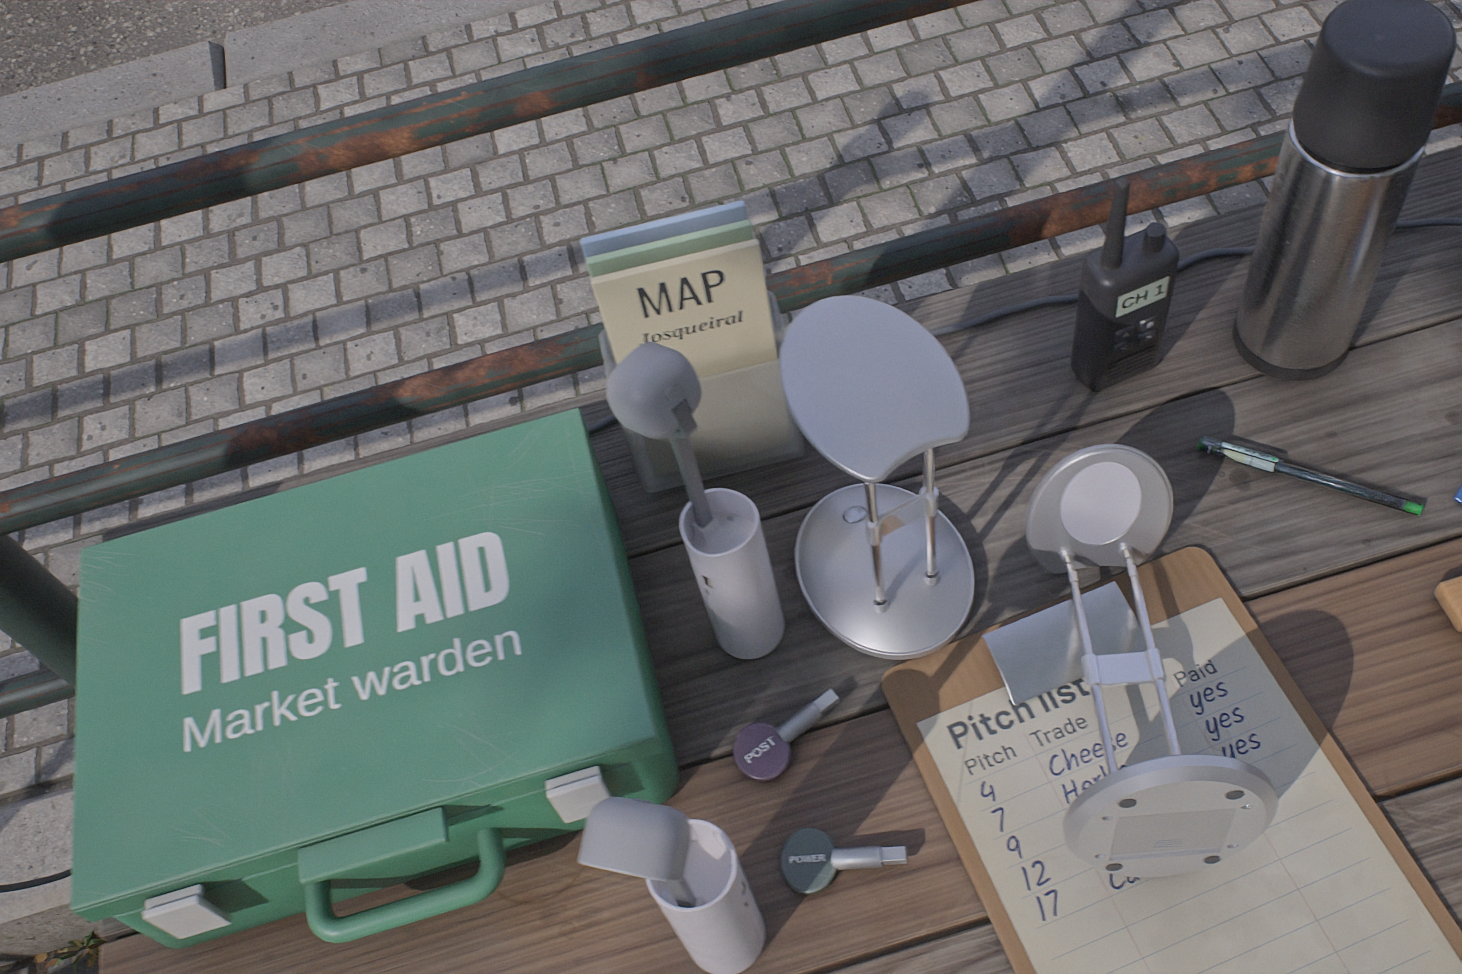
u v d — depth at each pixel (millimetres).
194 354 1932
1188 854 729
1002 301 998
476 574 802
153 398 1896
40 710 1645
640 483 947
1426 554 851
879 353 714
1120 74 2028
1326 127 759
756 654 858
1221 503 887
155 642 802
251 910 779
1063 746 805
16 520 1085
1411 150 760
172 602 816
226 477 1806
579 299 1906
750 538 758
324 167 893
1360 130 747
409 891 807
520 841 800
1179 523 882
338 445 1814
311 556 823
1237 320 939
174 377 1912
